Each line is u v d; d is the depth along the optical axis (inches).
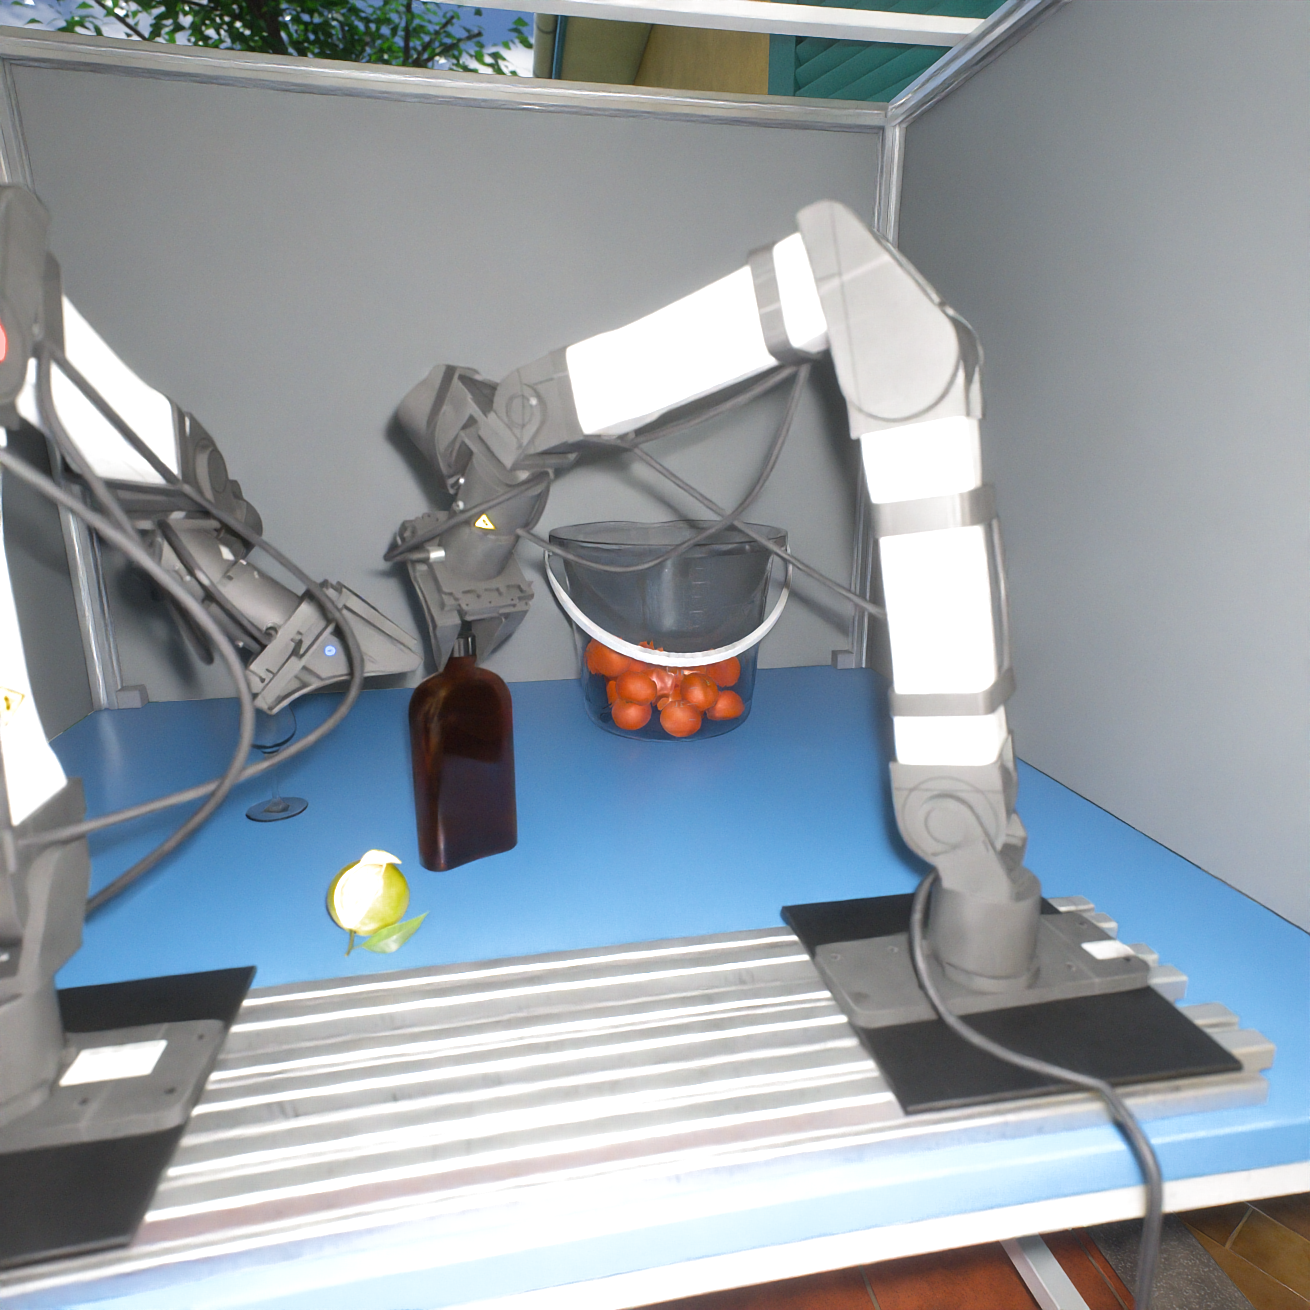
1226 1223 51.70
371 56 428.03
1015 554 40.57
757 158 49.27
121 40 41.75
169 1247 16.00
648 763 40.41
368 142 45.53
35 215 16.96
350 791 37.39
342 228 46.22
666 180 48.64
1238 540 28.60
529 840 32.77
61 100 42.83
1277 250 26.92
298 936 26.65
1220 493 29.20
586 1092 18.15
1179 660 31.22
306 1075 18.72
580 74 198.03
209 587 23.64
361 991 21.63
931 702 19.66
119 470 22.72
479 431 23.55
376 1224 16.44
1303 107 26.04
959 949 20.67
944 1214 18.46
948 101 44.86
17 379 16.19
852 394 18.46
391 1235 16.56
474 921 27.35
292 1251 16.23
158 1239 15.65
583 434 22.37
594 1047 19.45
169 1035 19.10
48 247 44.10
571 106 45.89
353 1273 16.12
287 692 26.70
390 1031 21.30
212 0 363.90
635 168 48.19
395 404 48.74
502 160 46.87
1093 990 20.95
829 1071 18.81
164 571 16.19
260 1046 20.45
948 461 18.42
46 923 16.87
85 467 18.01
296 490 48.85
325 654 26.83
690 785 37.86
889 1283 47.74
